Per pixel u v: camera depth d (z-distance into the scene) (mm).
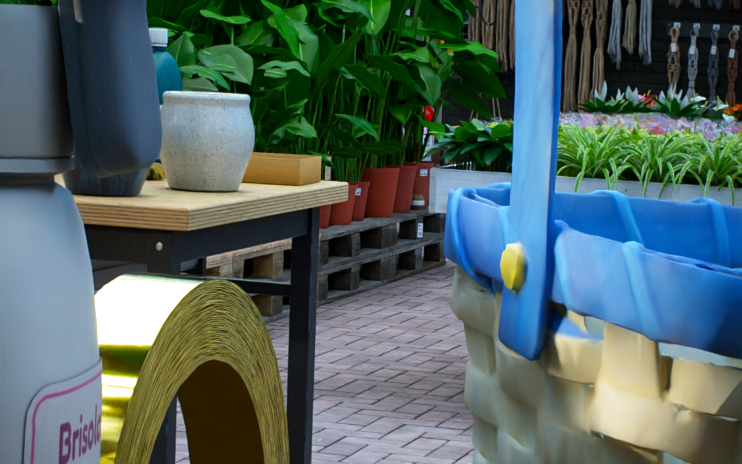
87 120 386
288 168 3794
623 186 7281
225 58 9506
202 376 516
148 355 461
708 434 469
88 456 401
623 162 7187
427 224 12483
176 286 483
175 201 3318
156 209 3219
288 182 3796
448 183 7459
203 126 3510
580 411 503
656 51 14265
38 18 387
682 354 615
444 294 11092
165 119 3542
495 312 541
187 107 3520
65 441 387
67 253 392
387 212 11606
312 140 10650
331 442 6843
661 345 614
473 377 559
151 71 399
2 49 384
